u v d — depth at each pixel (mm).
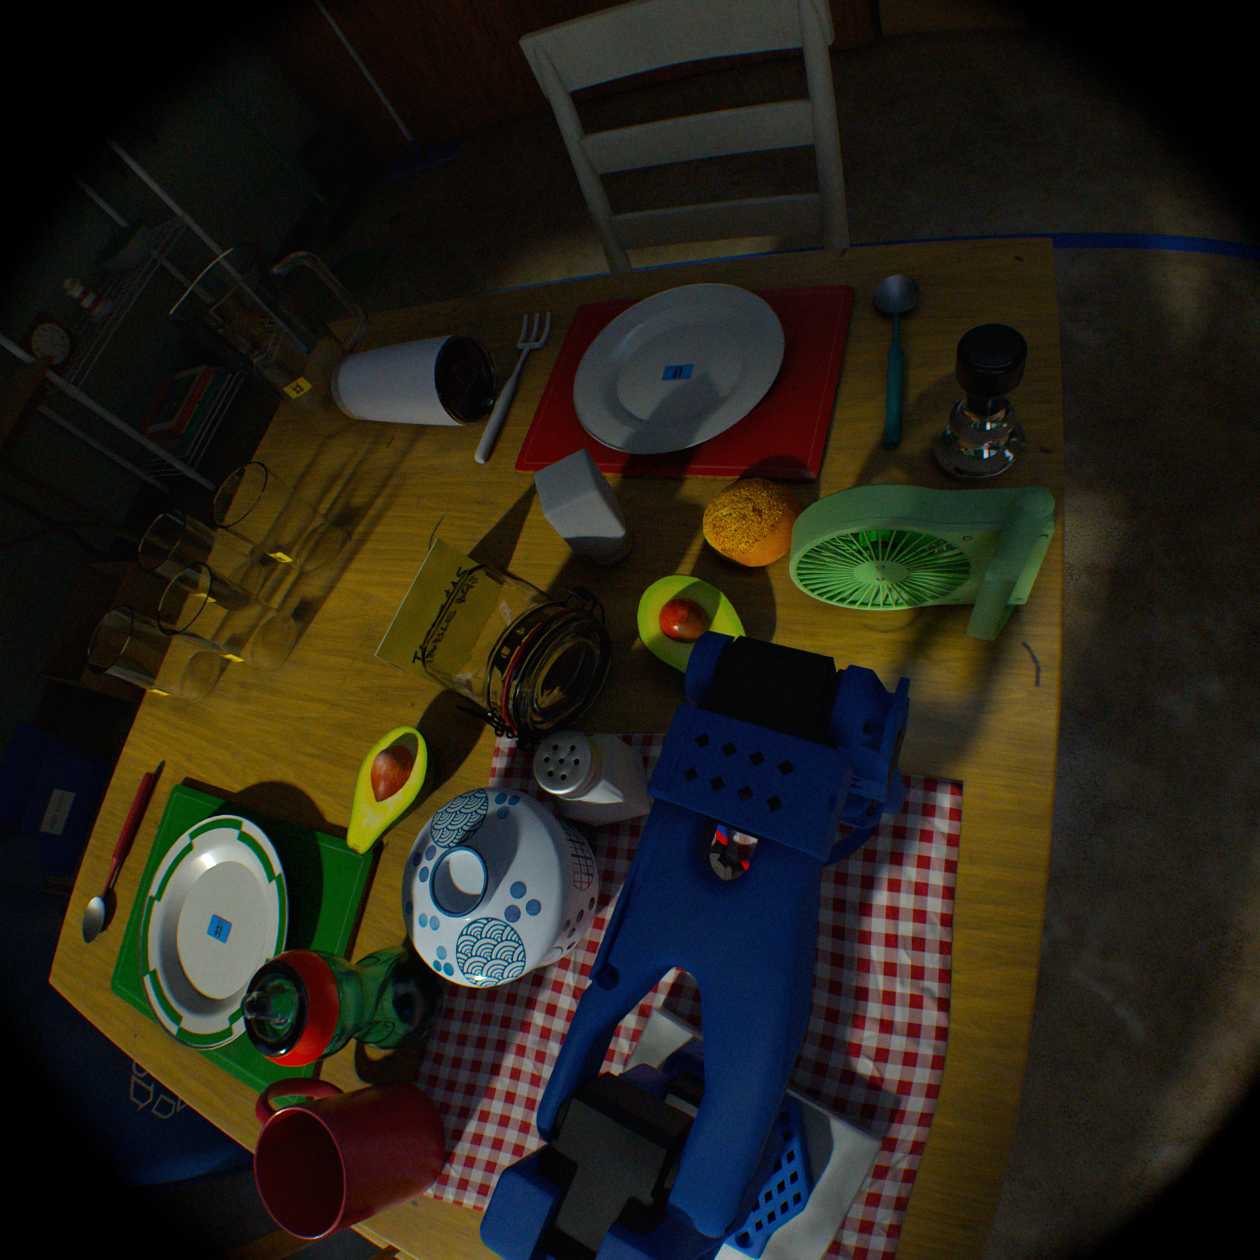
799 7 606
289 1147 381
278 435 802
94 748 1910
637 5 659
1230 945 848
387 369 630
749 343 565
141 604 1889
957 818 391
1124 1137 805
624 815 447
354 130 2536
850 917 391
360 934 500
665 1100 260
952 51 1802
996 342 384
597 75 749
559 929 370
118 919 598
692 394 574
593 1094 168
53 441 1903
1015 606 426
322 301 2310
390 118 2558
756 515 478
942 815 395
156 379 2199
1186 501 1103
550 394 643
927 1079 345
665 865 183
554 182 2184
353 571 654
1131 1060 843
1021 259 526
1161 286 1271
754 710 185
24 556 1867
